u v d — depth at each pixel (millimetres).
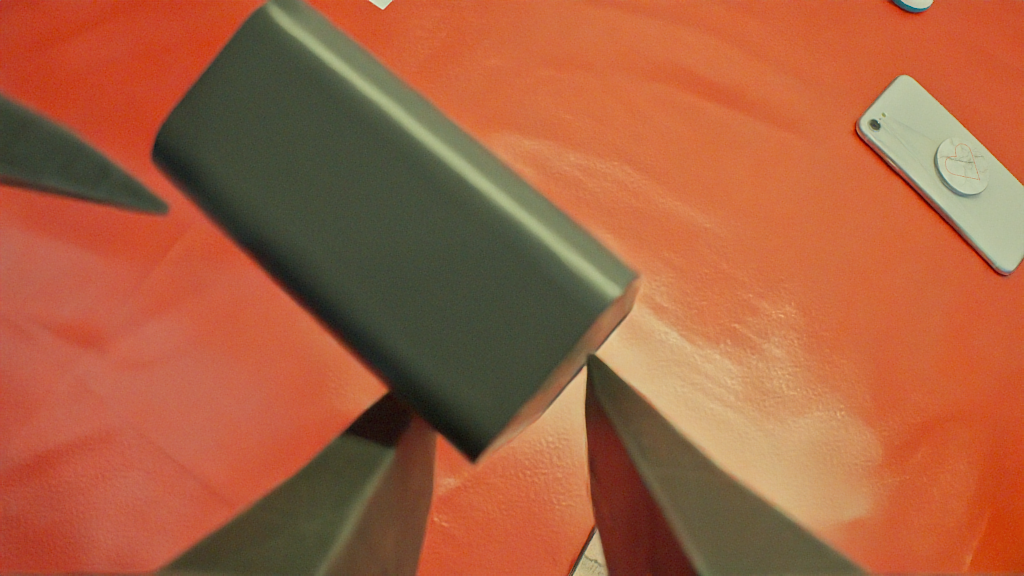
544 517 398
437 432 92
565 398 417
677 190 460
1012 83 520
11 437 377
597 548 388
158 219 419
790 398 431
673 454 94
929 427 436
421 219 90
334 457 93
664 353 430
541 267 87
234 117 94
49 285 402
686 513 82
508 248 88
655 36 490
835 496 418
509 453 405
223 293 412
